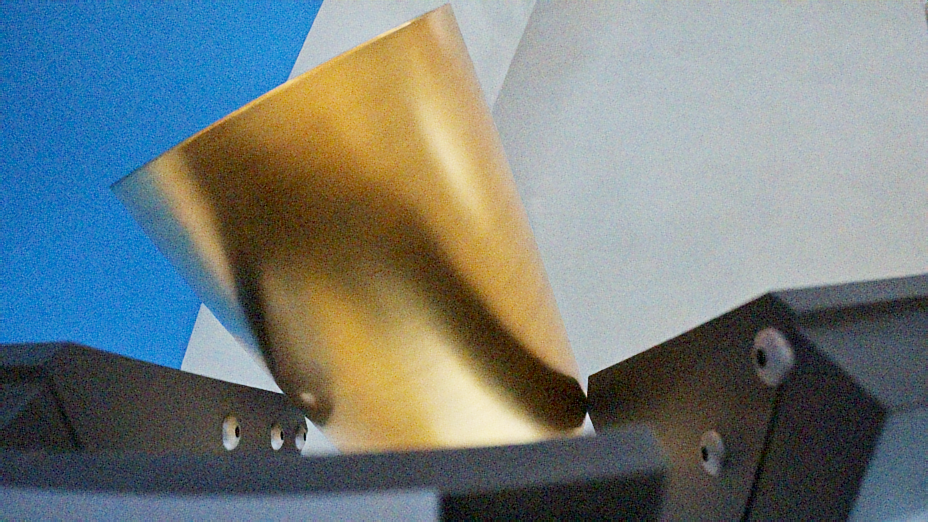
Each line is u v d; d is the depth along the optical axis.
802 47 0.520
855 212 0.400
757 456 0.056
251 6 0.174
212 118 0.169
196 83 0.162
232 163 0.076
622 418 0.109
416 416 0.104
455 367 0.101
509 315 0.106
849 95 0.459
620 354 0.440
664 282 0.452
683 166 0.491
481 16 0.308
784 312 0.050
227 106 0.173
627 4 0.653
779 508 0.052
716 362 0.066
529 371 0.113
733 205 0.451
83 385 0.053
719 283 0.430
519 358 0.110
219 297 0.093
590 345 0.455
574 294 0.484
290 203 0.080
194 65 0.160
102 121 0.137
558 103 0.610
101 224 0.141
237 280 0.088
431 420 0.105
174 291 0.164
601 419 0.126
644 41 0.615
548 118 0.601
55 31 0.121
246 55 0.176
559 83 0.630
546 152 0.572
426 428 0.106
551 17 0.698
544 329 0.117
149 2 0.143
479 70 0.313
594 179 0.526
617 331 0.450
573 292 0.485
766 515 0.054
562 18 0.689
